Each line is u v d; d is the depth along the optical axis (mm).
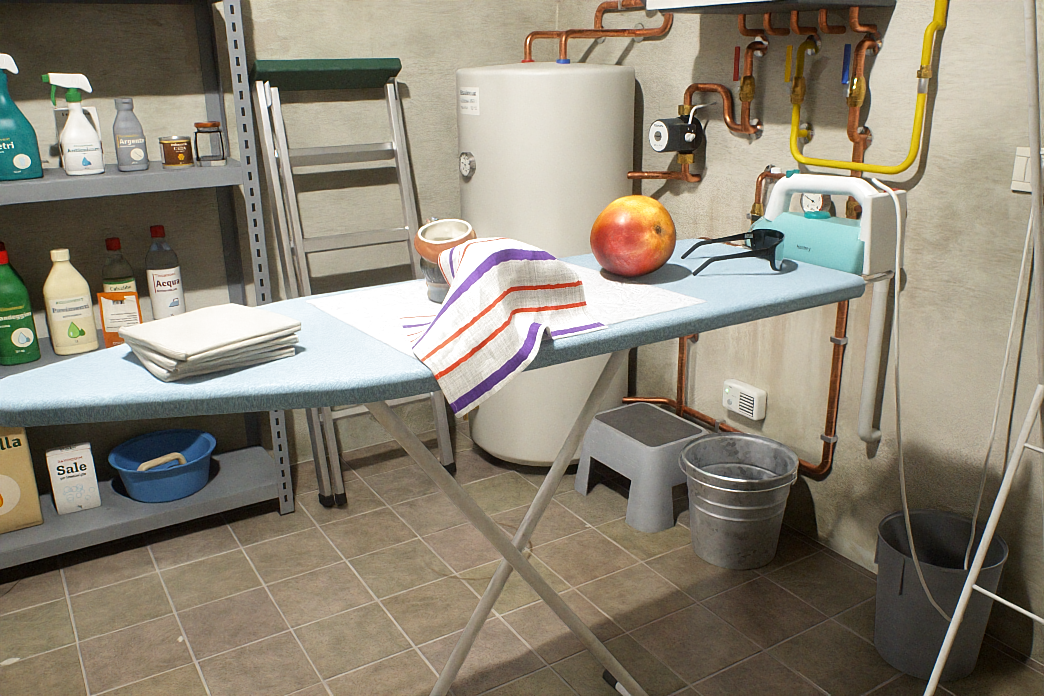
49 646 1901
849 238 1343
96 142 2022
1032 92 1181
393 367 938
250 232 2189
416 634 1928
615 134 2366
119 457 2365
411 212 2519
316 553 2251
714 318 1134
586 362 2511
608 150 2360
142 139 2079
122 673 1815
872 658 1828
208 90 2328
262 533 2349
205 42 2293
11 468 2129
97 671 1821
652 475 2305
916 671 1764
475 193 2431
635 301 1174
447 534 2333
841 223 1379
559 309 1063
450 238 1195
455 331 960
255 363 952
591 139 2320
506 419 2576
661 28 2385
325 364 950
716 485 2075
